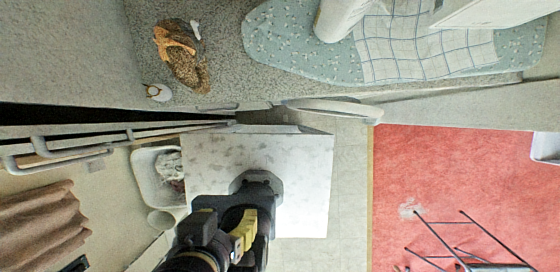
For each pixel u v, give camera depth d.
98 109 1.017
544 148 1.312
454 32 0.361
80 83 0.298
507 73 0.426
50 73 0.259
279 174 0.558
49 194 0.692
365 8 0.262
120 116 1.154
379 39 0.363
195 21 0.375
